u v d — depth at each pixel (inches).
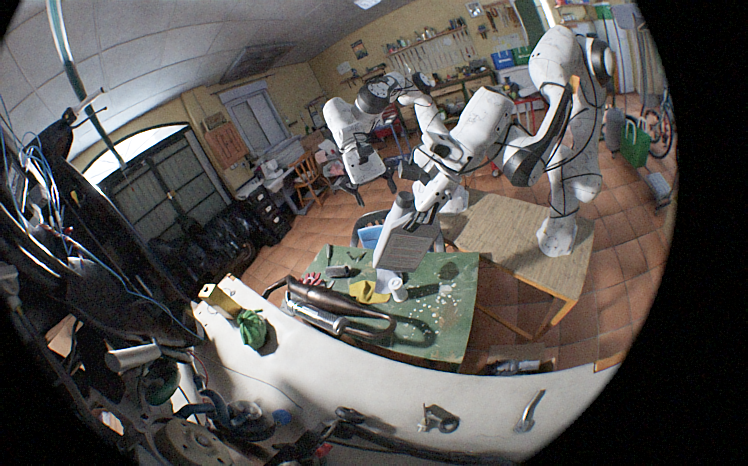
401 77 29.39
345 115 22.56
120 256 14.79
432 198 13.96
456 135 12.37
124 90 45.83
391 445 4.18
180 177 92.39
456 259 23.70
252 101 137.05
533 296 22.86
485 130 10.51
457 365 12.10
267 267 88.33
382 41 140.13
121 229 15.72
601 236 14.48
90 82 26.25
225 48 75.66
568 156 10.55
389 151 149.14
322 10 84.60
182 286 61.15
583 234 10.95
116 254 14.37
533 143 8.64
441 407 6.69
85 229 11.13
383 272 26.88
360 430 6.52
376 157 20.91
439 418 5.66
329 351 18.02
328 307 24.38
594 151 6.92
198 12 40.66
